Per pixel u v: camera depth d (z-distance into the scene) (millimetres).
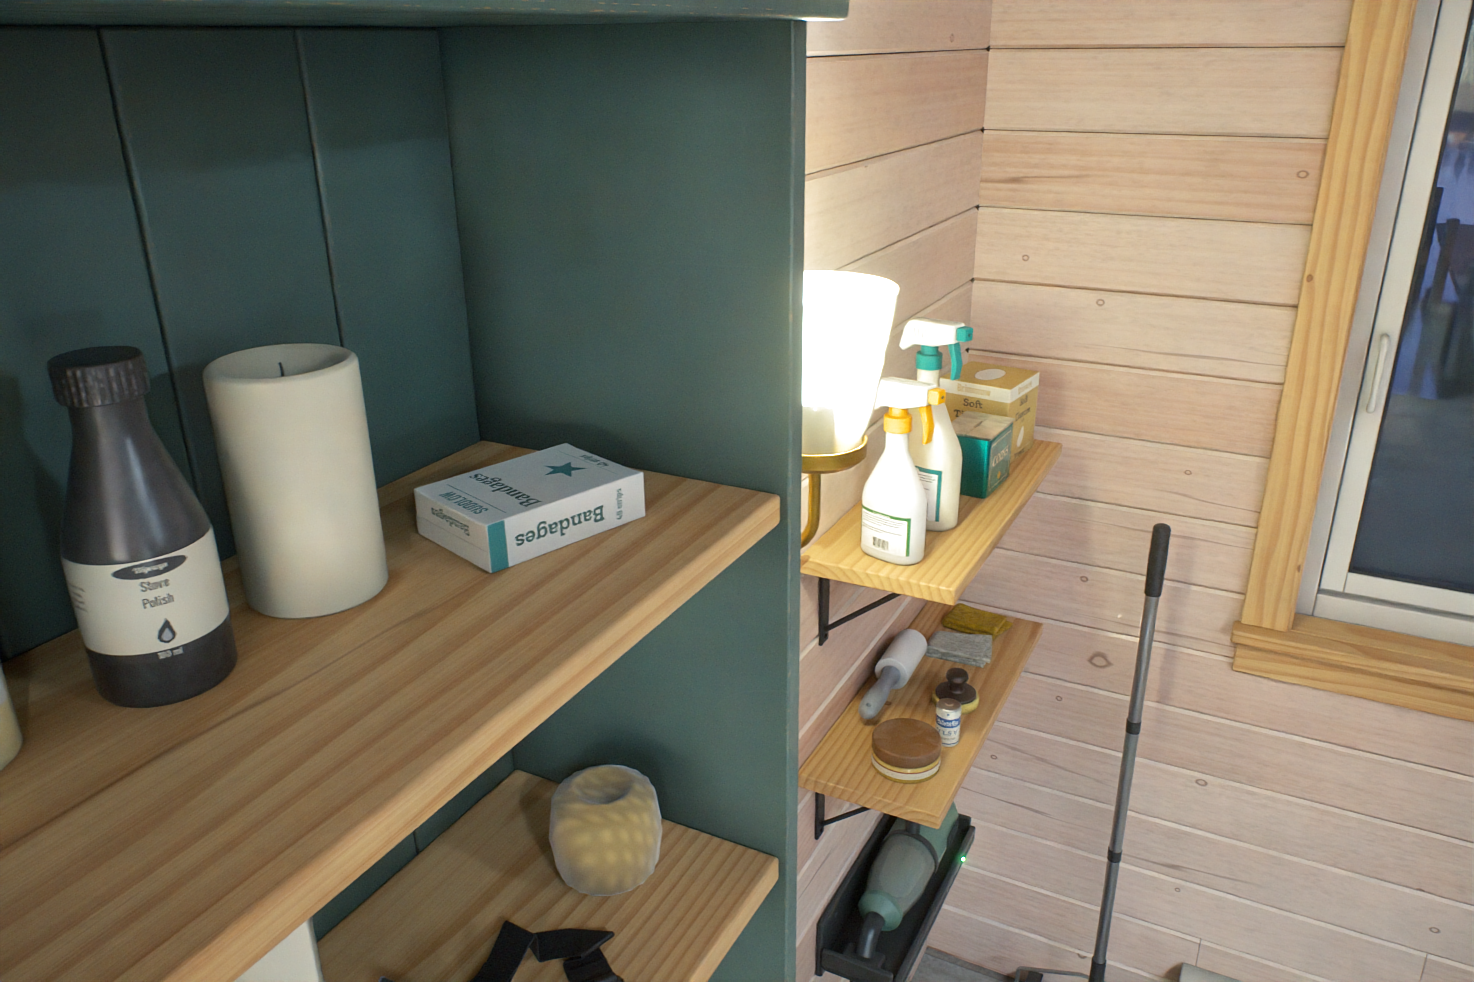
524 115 670
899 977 1657
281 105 586
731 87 603
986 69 1734
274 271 599
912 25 1419
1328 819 1899
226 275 573
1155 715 1980
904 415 1296
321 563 527
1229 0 1560
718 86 606
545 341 722
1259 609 1815
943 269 1708
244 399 492
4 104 465
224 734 447
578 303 699
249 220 580
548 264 700
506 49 660
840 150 1281
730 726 761
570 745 843
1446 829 1813
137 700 460
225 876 371
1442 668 1704
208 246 561
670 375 686
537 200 687
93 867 376
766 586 707
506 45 659
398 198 670
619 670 792
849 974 1677
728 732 764
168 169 535
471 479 629
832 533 1434
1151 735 1997
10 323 482
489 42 664
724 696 755
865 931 1688
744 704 749
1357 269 1586
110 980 330
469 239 722
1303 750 1878
